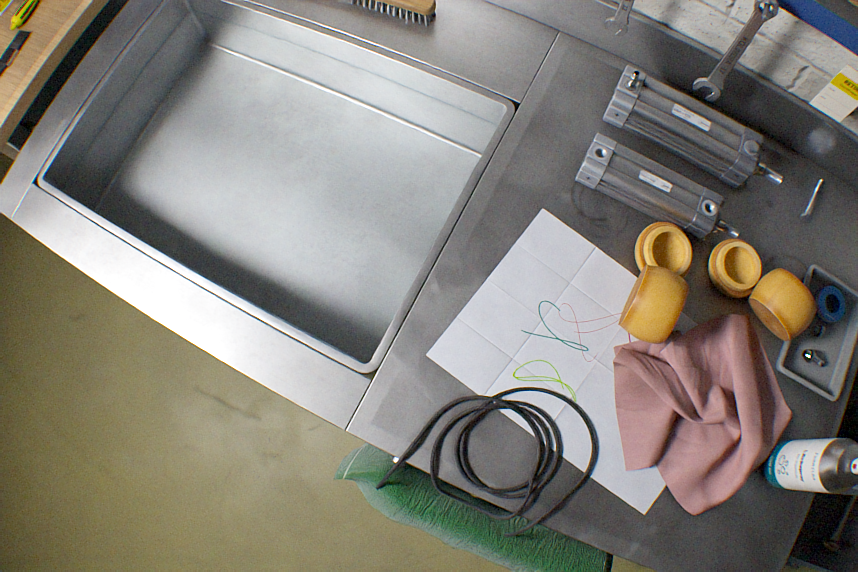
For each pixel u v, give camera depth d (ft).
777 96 2.369
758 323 2.405
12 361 5.252
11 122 2.875
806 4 1.791
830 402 2.301
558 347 2.392
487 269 2.481
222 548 4.816
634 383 2.324
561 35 2.784
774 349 2.373
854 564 2.427
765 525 2.170
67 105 2.738
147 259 2.507
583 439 2.294
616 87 2.648
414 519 2.384
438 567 4.784
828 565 2.440
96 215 2.571
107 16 3.358
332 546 4.836
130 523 4.854
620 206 2.548
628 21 2.286
